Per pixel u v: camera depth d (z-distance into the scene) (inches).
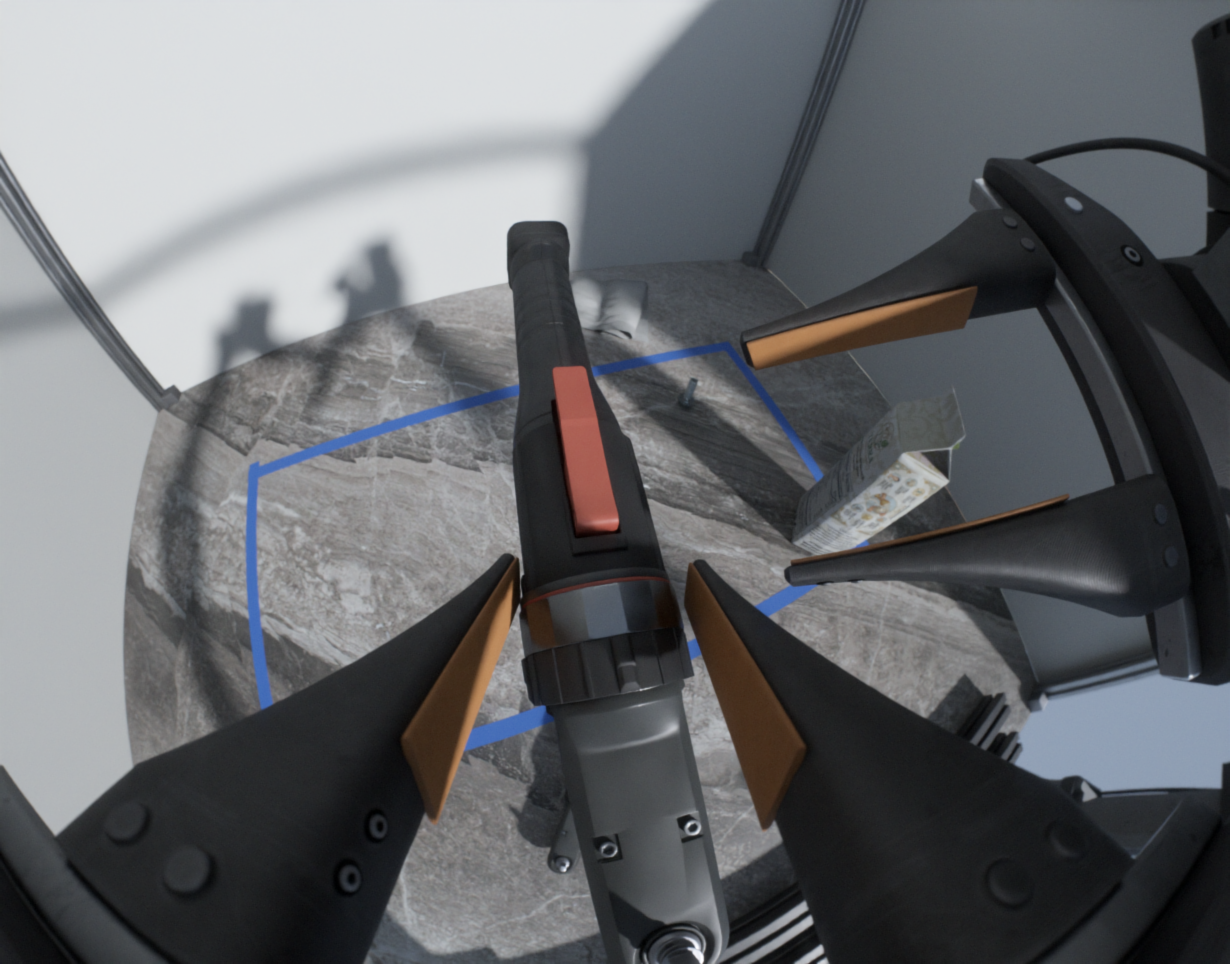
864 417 24.30
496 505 18.36
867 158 18.67
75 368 9.97
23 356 6.06
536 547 3.46
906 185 17.17
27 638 4.95
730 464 20.90
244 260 15.97
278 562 15.42
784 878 10.65
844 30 13.03
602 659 2.80
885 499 13.47
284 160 12.85
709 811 12.44
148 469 16.25
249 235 15.00
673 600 3.36
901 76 12.75
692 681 15.28
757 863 11.13
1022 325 13.88
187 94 6.82
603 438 3.91
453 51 12.09
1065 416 12.68
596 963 8.43
